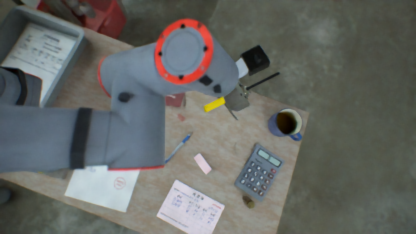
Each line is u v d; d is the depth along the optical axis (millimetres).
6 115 207
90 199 652
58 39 738
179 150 701
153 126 276
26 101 513
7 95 460
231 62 307
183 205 661
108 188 661
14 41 735
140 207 659
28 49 724
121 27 1580
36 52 724
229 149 712
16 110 216
